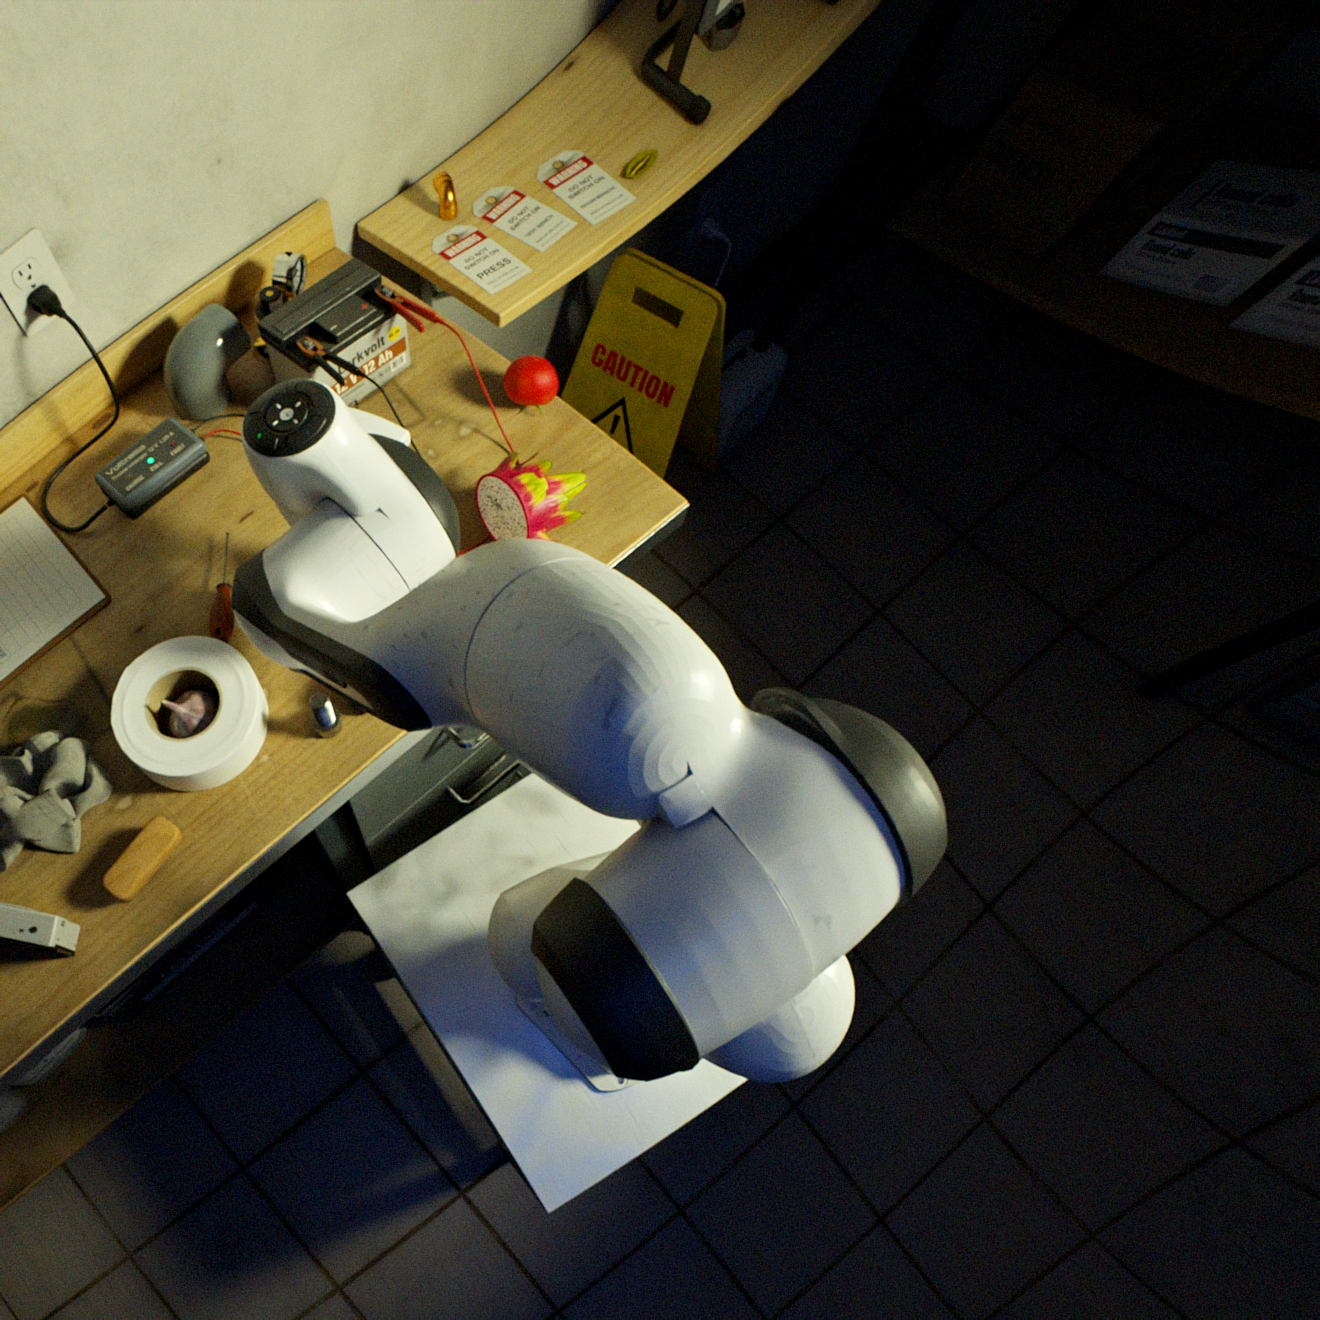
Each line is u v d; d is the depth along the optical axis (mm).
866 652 1657
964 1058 1508
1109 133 1337
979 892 1542
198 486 1023
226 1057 1838
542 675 383
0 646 1042
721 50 964
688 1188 1605
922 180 1543
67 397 1019
